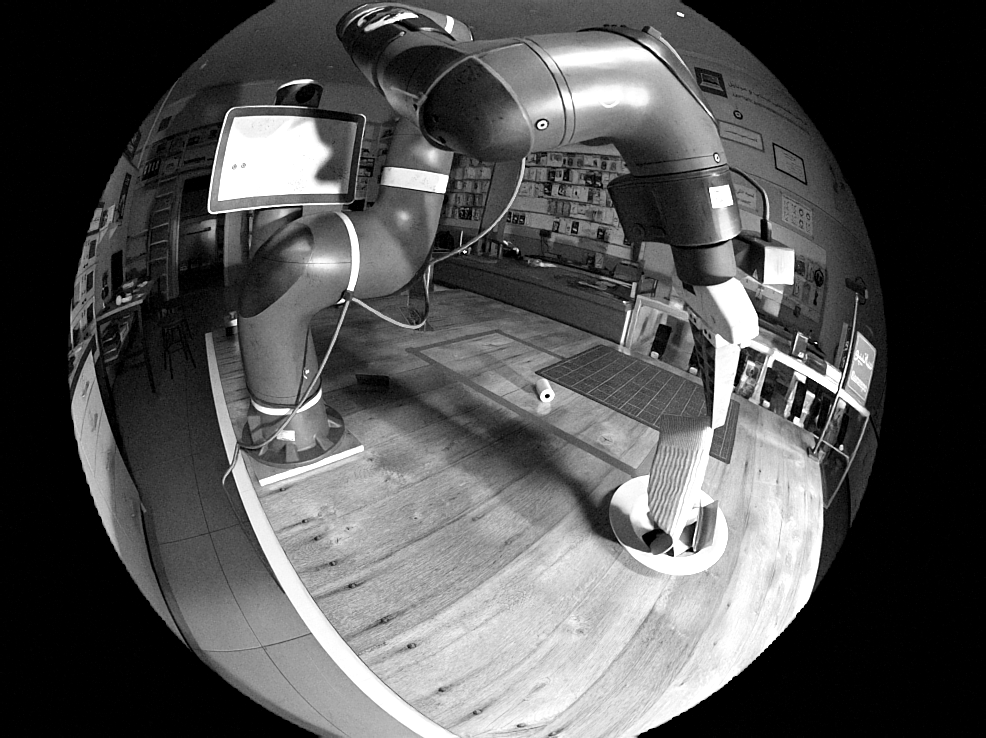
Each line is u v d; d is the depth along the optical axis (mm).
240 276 4810
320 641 242
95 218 395
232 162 304
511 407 791
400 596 333
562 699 196
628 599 335
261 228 394
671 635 259
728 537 411
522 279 1738
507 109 135
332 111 389
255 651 522
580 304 1562
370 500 478
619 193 220
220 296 4088
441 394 810
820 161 1086
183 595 542
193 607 524
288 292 379
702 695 100
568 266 3349
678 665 200
